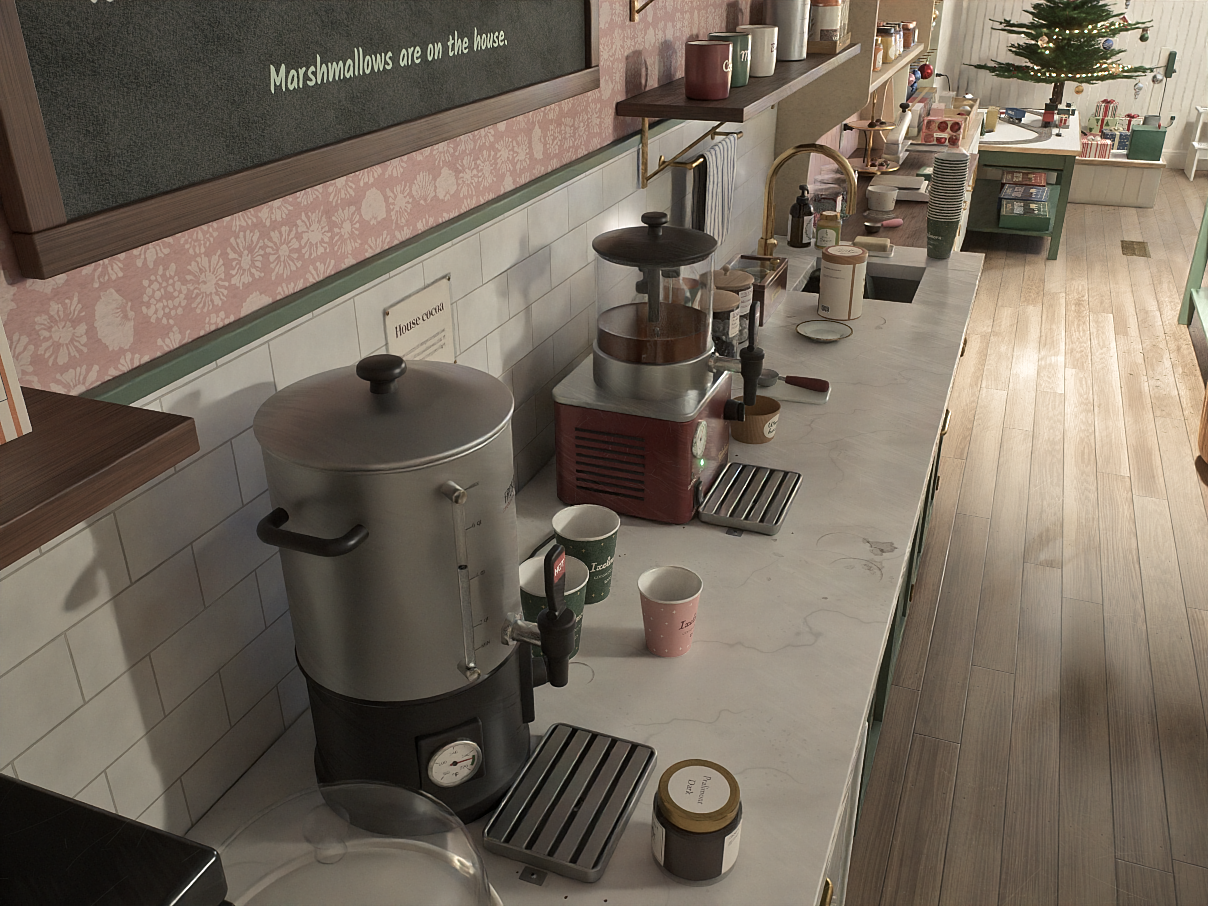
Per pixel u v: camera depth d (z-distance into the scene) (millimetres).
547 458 1769
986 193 6835
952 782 2340
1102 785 2328
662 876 993
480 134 1412
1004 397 4248
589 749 1144
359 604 910
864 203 3448
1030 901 2053
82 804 566
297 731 1178
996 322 5052
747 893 975
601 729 1177
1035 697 2595
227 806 1078
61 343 835
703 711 1202
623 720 1190
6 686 819
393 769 998
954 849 2170
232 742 1094
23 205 755
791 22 2330
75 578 866
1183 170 8127
